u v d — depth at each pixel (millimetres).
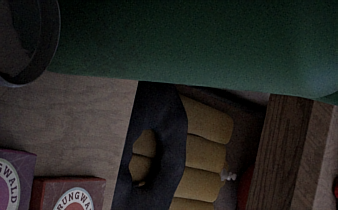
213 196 2124
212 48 418
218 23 403
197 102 1927
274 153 1175
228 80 444
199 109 1938
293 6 380
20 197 508
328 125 1093
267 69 416
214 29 407
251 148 2350
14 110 500
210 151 2046
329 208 1177
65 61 483
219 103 2076
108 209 637
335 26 389
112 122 614
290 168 1163
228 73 434
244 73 428
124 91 619
